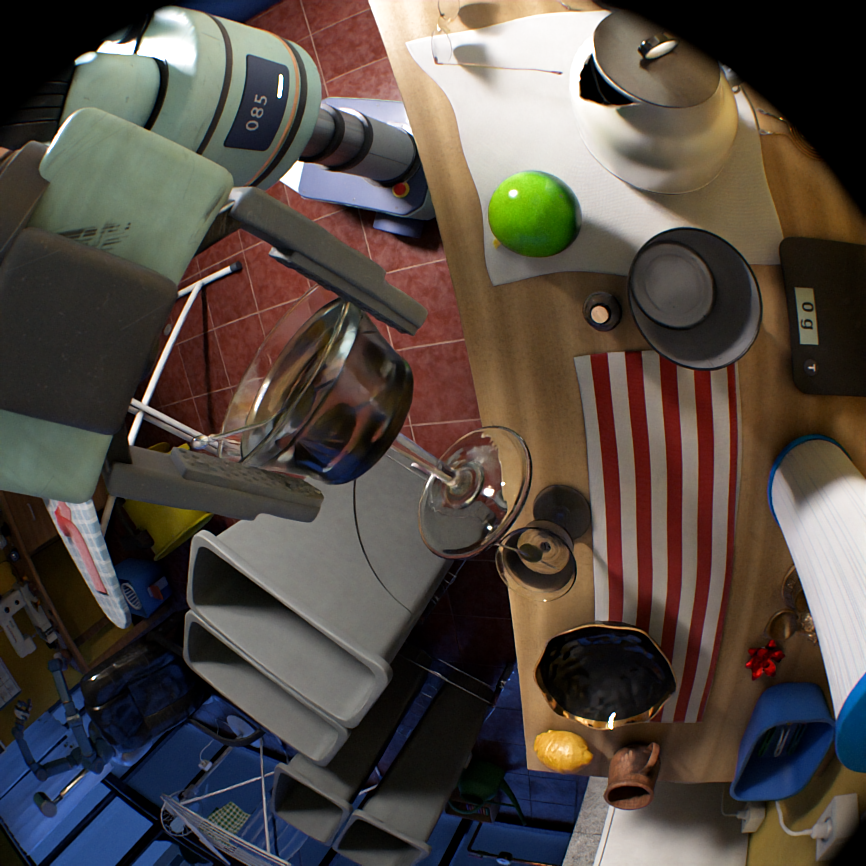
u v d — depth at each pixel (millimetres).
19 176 56
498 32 342
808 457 369
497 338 542
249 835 2246
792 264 328
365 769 1504
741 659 564
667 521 541
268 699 1359
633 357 478
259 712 1318
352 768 1487
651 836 1048
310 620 963
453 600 1942
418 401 1624
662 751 698
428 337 1504
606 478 553
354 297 143
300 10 1021
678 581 566
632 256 428
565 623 676
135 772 3401
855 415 365
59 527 1327
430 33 370
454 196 479
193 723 2091
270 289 1661
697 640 585
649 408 495
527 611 696
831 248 291
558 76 351
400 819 1370
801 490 352
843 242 279
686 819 1048
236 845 2185
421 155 467
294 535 1132
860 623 201
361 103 987
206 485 146
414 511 1373
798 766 529
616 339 481
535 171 370
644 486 537
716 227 366
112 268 67
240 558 1003
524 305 510
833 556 263
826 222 289
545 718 777
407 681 1838
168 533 2013
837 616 232
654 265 419
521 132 408
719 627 560
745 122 281
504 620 1876
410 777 1507
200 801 2886
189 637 1259
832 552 267
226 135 467
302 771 1430
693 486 507
